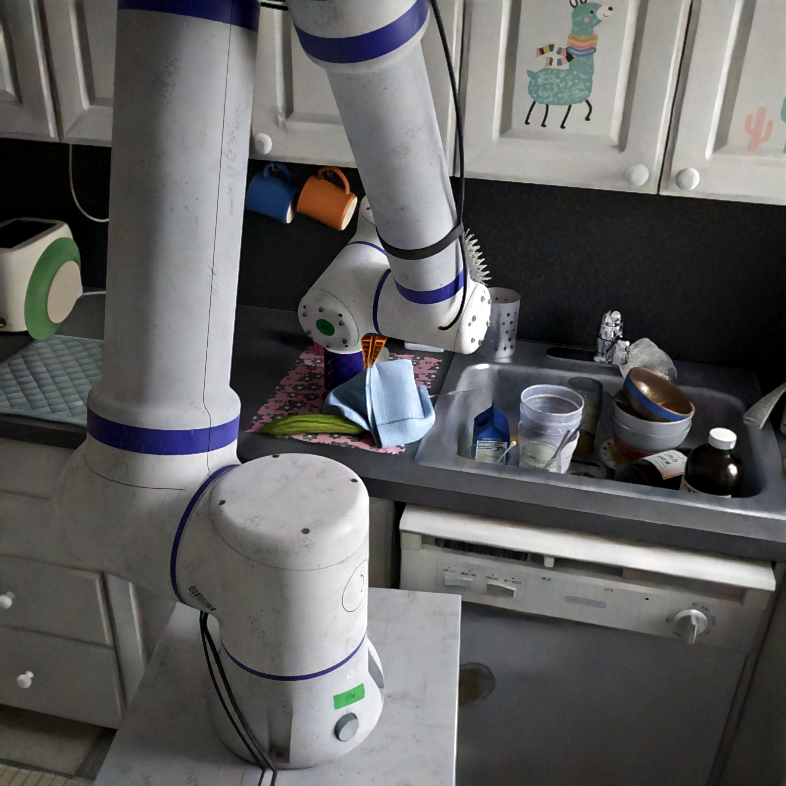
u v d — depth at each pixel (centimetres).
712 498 141.7
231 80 79.3
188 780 88.5
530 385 184.0
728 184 140.0
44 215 208.5
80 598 177.8
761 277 176.8
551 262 185.4
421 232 100.1
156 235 80.8
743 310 180.8
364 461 148.9
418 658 104.2
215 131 79.7
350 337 120.2
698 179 138.0
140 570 88.4
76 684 191.3
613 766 162.8
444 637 107.4
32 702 198.0
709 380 179.3
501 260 187.7
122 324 84.2
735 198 141.1
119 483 86.8
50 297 158.4
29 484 165.9
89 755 202.1
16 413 158.9
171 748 91.9
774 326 180.9
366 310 119.7
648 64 134.5
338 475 87.7
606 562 137.7
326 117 150.1
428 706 97.8
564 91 139.1
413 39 79.5
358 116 86.6
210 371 87.3
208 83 77.9
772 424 164.3
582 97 138.9
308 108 149.9
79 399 164.4
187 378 85.7
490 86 141.4
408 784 88.9
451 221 102.3
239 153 82.9
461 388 174.8
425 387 170.2
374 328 121.7
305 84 148.0
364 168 93.6
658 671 149.7
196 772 89.4
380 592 114.3
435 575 148.9
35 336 161.5
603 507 139.0
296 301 203.8
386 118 86.2
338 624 85.5
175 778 88.7
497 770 170.5
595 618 145.3
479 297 115.7
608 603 143.3
